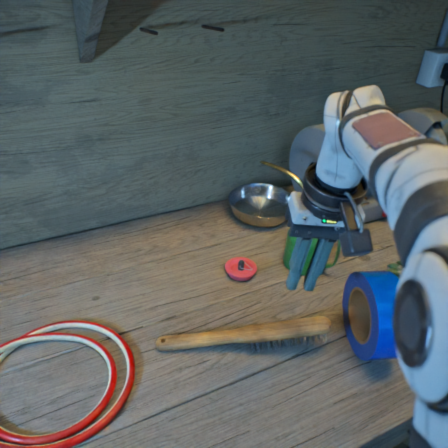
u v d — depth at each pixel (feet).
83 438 1.809
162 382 2.080
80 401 1.979
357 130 1.176
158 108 2.851
